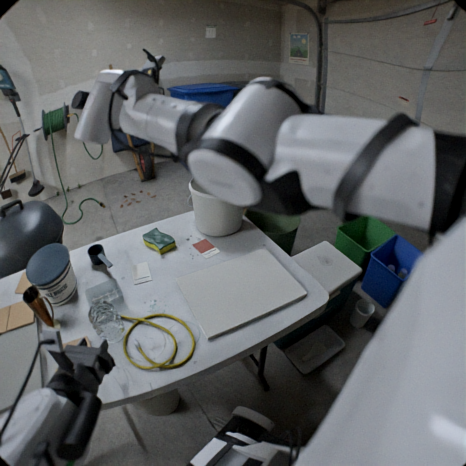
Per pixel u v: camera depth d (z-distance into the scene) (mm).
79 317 638
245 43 2910
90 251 815
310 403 1095
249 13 2587
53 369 484
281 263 843
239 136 223
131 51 2269
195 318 674
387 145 168
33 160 2307
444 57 1484
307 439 919
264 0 2485
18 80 1778
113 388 487
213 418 1040
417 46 1598
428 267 72
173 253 870
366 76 2238
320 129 210
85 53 1974
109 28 1944
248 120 229
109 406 463
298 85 3273
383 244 1624
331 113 2952
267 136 232
